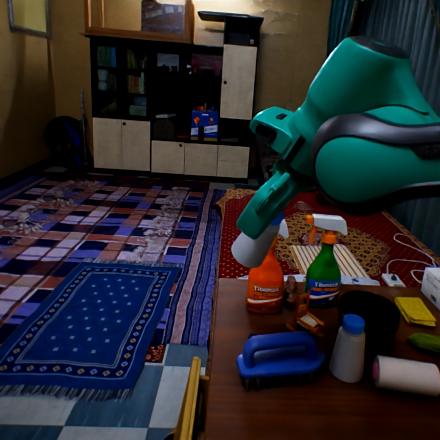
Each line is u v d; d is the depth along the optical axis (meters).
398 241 2.126
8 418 1.335
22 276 2.219
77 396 1.442
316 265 0.849
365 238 2.143
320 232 2.178
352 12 3.564
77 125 4.633
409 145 0.300
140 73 4.622
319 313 0.848
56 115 4.726
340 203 0.347
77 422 1.341
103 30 4.056
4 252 2.477
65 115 4.731
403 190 0.310
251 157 4.976
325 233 0.842
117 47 4.149
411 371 0.628
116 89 4.262
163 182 4.368
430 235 2.232
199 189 4.202
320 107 0.430
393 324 0.694
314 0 4.517
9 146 3.783
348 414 0.591
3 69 3.604
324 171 0.344
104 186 4.034
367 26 3.581
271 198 0.464
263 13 4.529
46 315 1.886
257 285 0.809
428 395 0.625
